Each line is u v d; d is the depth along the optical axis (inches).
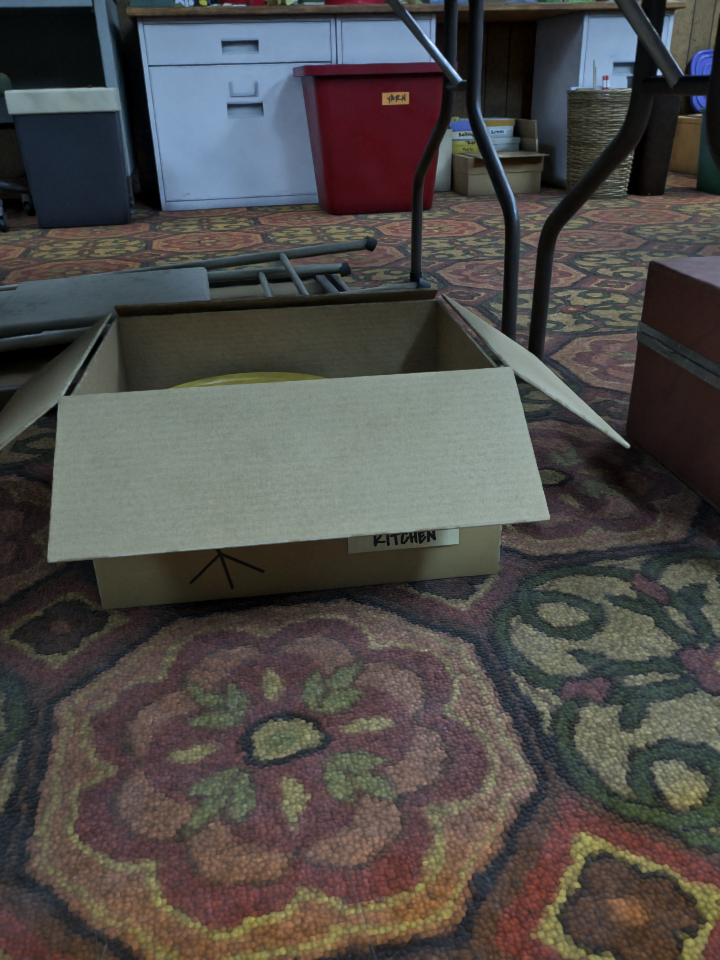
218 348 35.11
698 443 33.52
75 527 22.04
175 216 111.70
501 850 18.70
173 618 27.19
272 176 117.43
